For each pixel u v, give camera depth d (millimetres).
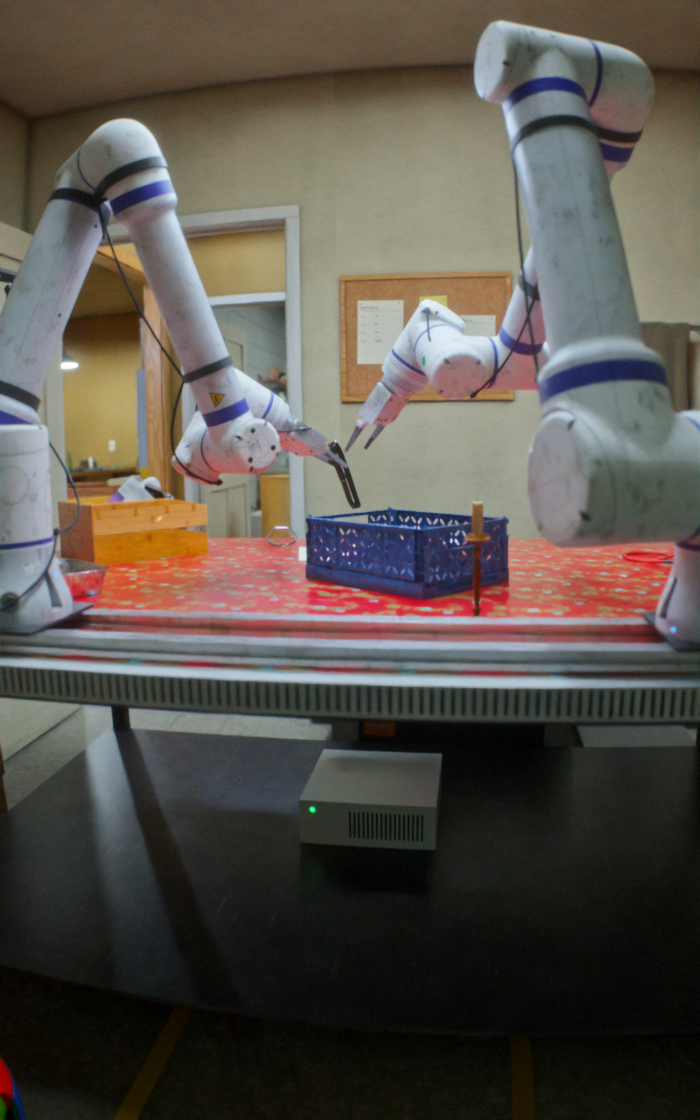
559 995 1115
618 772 1971
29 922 1316
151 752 2185
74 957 1221
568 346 855
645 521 814
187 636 997
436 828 1645
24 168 2880
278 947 1281
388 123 2667
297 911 1397
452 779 1986
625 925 1292
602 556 1806
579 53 894
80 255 1242
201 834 1703
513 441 2781
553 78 877
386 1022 1078
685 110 2482
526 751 2151
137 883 1484
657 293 2616
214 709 936
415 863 1569
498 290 2696
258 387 1505
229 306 4590
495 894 1435
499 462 2801
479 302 2713
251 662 964
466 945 1274
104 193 1187
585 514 806
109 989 1143
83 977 1167
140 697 951
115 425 8134
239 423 1330
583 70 902
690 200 2539
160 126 2794
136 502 1833
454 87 2607
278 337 7396
